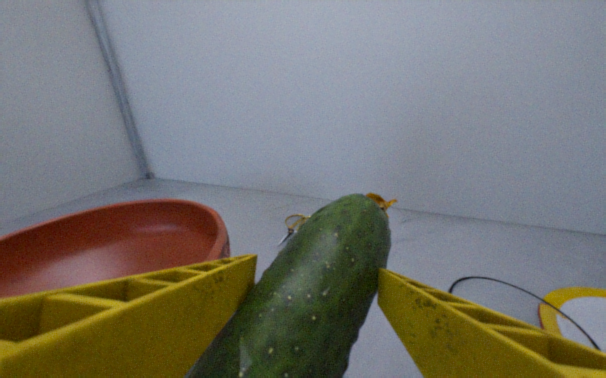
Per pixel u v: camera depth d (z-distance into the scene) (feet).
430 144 1.513
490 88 1.298
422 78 1.386
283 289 0.245
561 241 1.334
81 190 2.019
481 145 1.420
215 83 1.863
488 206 1.544
